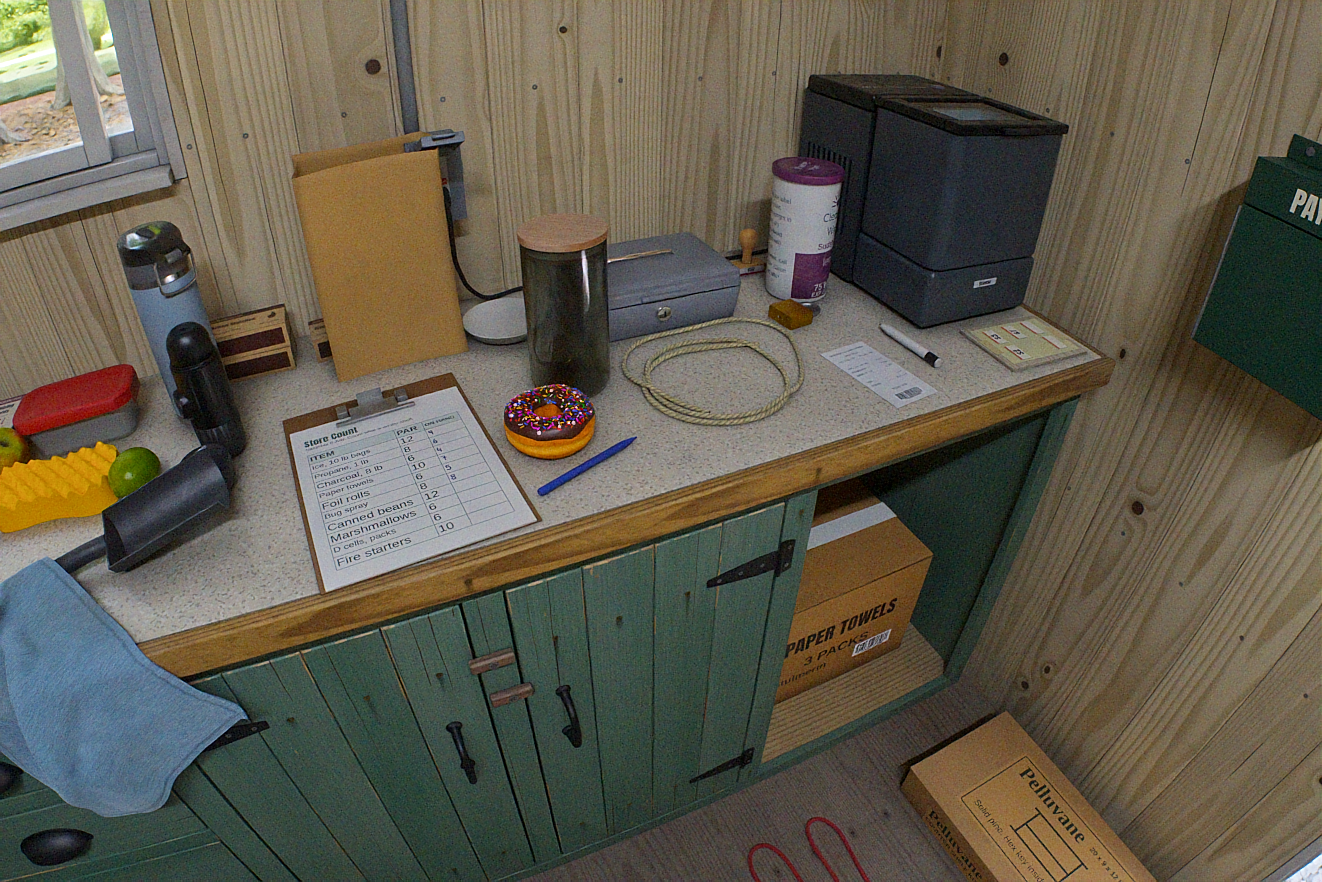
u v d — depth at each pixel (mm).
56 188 785
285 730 751
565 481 787
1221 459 960
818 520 1491
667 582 888
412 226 890
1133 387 1083
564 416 806
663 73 1067
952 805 1294
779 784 1447
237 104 830
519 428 798
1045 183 1009
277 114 862
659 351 1001
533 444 798
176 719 630
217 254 924
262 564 680
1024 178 984
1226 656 1004
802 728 1437
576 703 953
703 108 1128
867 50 1185
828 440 859
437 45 905
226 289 957
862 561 1400
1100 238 1067
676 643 971
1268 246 737
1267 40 722
